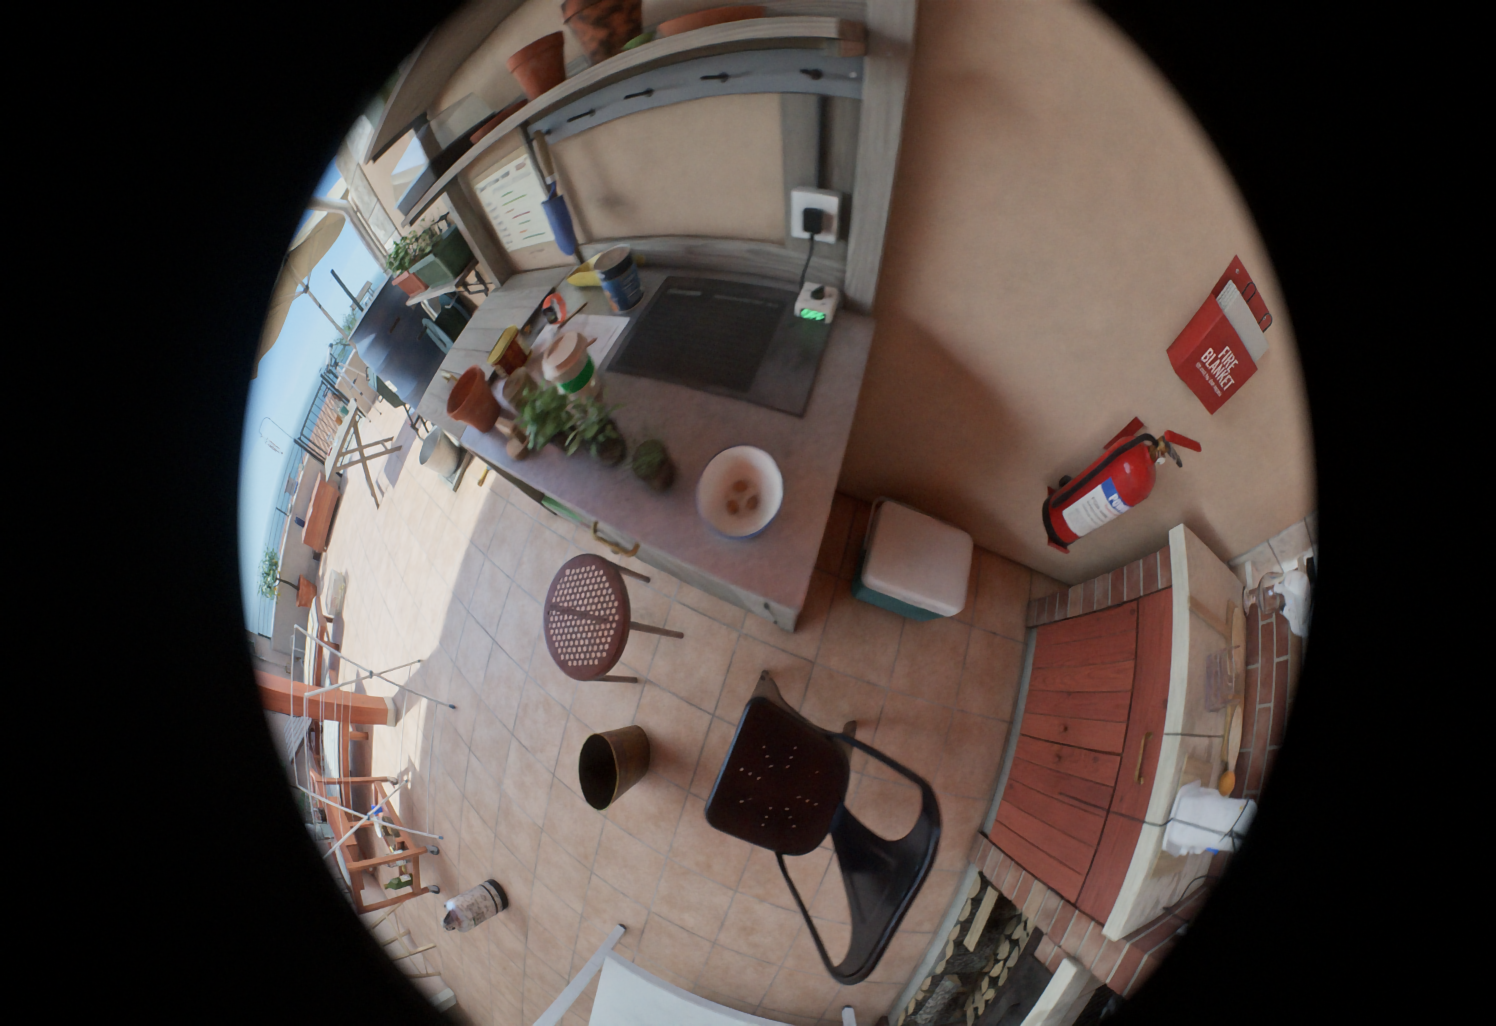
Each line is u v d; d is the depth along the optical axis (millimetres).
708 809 708
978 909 711
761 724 786
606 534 893
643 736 1125
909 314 624
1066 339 462
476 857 850
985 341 583
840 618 1283
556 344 471
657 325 601
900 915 309
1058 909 366
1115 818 374
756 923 871
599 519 478
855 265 506
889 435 1002
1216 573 366
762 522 448
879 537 1028
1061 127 180
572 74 256
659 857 979
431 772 991
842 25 123
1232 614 303
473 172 433
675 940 826
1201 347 207
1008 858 689
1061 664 886
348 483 1882
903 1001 607
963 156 311
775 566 444
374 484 1764
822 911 883
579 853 958
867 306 571
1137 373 392
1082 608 854
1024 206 322
